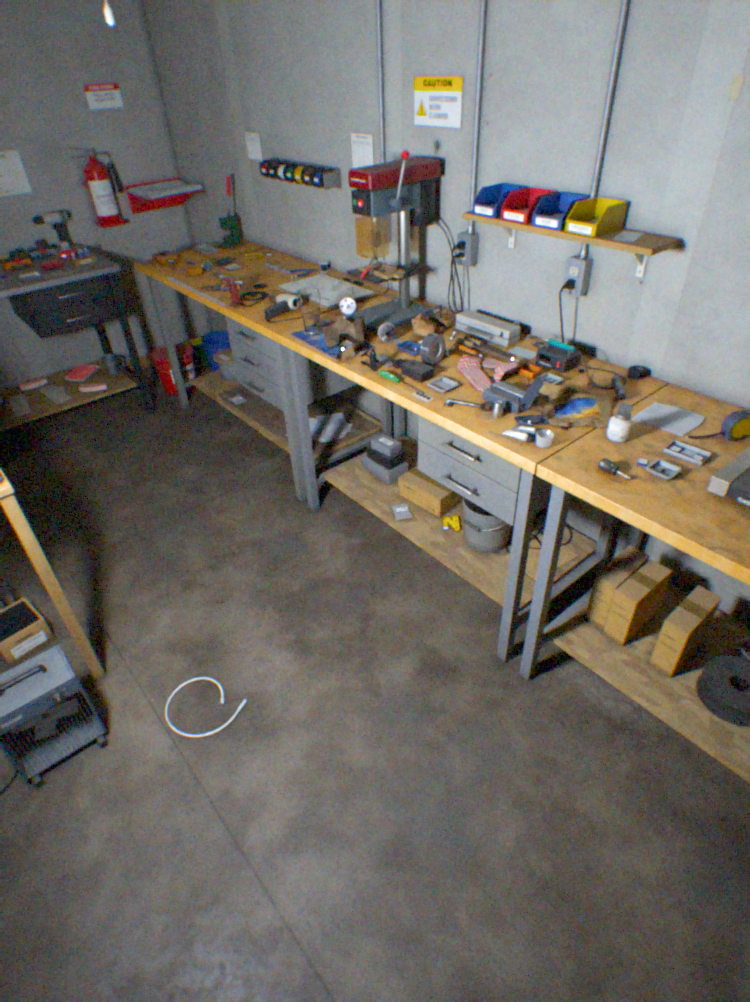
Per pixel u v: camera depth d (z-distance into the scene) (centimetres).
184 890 159.1
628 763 182.3
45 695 172.3
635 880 157.0
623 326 192.7
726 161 152.2
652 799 173.4
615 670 188.1
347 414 326.2
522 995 138.9
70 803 179.0
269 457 328.1
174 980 143.7
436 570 252.5
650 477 148.2
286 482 308.4
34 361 379.8
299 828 170.7
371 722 196.7
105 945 149.9
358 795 177.6
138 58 344.0
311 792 178.9
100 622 236.7
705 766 180.6
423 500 254.1
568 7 165.7
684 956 143.6
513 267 216.0
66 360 392.0
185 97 339.9
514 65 184.4
